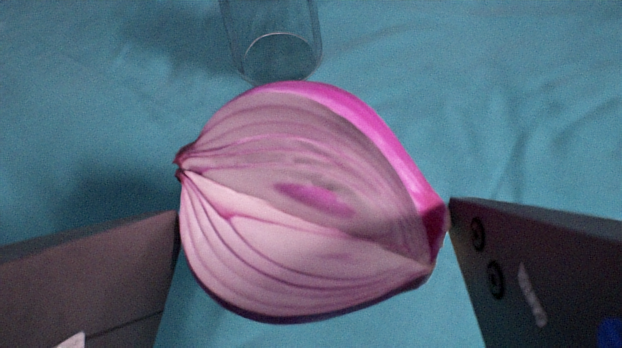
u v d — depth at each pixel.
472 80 0.236
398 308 0.171
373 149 0.095
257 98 0.099
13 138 0.236
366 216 0.104
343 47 0.258
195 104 0.240
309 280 0.099
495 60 0.243
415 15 0.270
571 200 0.192
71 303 0.065
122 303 0.081
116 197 0.210
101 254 0.074
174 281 0.184
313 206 0.109
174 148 0.224
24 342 0.055
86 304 0.069
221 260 0.102
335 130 0.096
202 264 0.101
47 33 0.285
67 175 0.219
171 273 0.107
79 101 0.248
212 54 0.263
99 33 0.281
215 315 0.175
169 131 0.231
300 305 0.095
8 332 0.052
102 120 0.239
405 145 0.215
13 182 0.219
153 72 0.257
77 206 0.208
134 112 0.240
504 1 0.271
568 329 0.058
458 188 0.200
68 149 0.229
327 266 0.102
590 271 0.053
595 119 0.216
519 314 0.073
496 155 0.208
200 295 0.180
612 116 0.216
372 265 0.104
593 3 0.265
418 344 0.164
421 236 0.101
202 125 0.232
